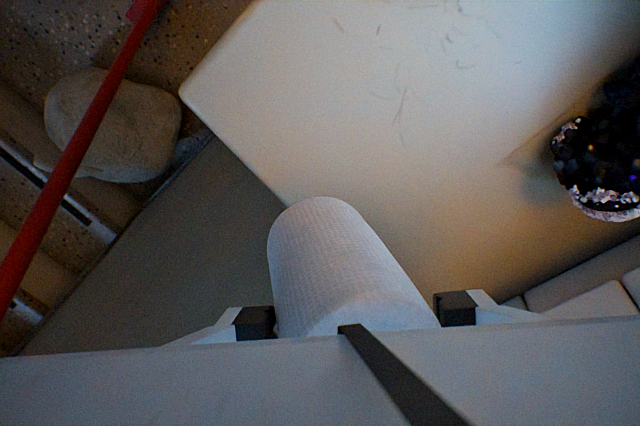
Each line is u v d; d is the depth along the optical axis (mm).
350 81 214
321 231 139
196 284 338
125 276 665
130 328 405
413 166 234
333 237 133
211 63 217
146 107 1152
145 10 847
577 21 188
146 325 368
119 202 1398
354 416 57
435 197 242
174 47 1177
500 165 228
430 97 213
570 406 54
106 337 460
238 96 225
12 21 1191
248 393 65
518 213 241
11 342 1375
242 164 555
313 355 75
